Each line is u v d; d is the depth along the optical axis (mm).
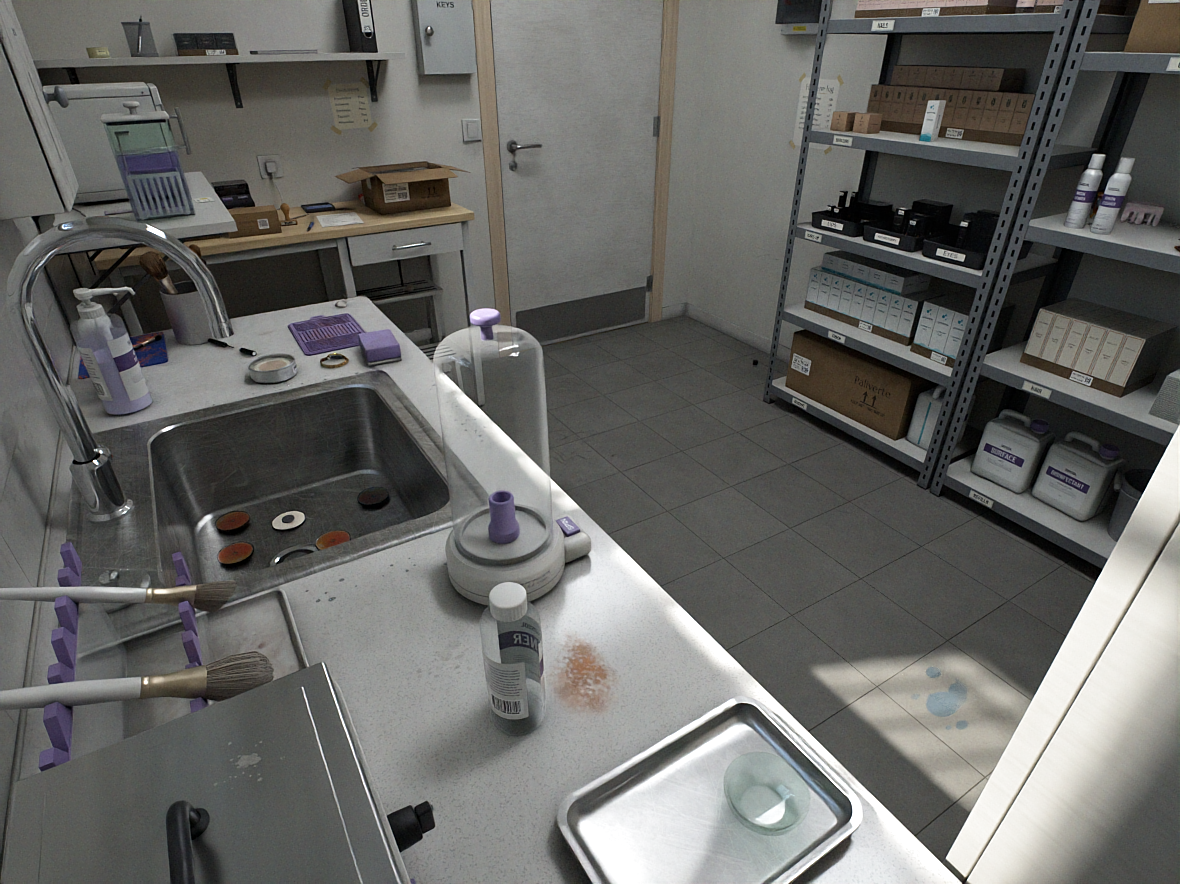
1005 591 2017
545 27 2904
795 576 2080
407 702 613
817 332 2714
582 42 3018
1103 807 398
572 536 772
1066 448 2132
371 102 2686
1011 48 2195
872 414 2643
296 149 2624
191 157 2458
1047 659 1792
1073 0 1681
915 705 1670
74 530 825
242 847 329
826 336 2680
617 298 3771
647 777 544
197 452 1094
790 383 2970
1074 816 416
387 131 2766
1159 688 353
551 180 3245
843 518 2333
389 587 744
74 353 1313
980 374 2177
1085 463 2079
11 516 731
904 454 2517
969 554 2165
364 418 1211
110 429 1045
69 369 1241
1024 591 2017
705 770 550
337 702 405
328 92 2591
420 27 2591
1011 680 1733
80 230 706
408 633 685
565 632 686
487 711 605
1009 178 2315
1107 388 1959
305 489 1208
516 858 494
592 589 740
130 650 660
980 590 2022
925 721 1630
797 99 2970
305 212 2618
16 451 815
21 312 711
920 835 1393
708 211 3665
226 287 2717
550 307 3569
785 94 3017
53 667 467
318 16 2464
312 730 386
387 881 317
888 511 2367
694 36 3286
